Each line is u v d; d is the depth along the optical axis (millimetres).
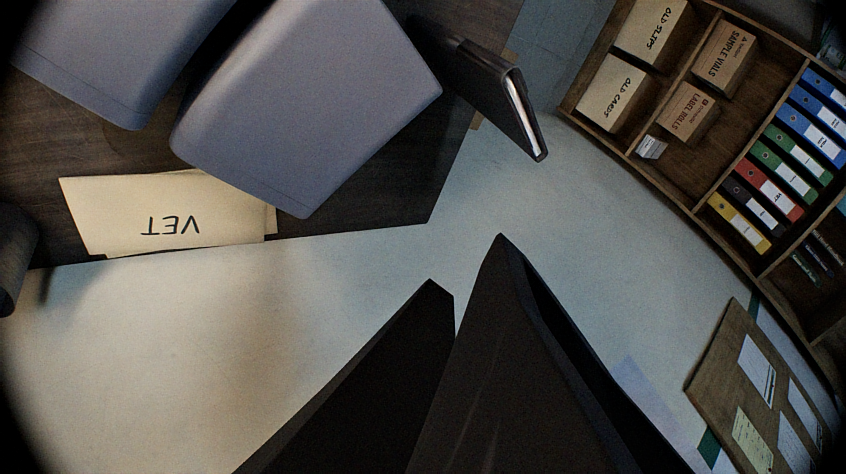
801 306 847
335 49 129
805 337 698
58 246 227
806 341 683
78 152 191
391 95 160
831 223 730
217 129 128
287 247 397
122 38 80
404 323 72
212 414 228
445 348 77
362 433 54
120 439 175
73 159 191
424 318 77
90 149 197
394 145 374
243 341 289
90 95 85
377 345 65
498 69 181
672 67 1204
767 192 811
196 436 209
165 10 83
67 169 192
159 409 210
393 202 449
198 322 283
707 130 1122
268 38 113
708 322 620
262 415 246
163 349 248
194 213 298
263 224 358
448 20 284
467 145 847
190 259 330
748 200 886
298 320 330
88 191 214
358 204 419
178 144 125
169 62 98
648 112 1390
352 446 51
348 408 54
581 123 1459
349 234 453
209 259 340
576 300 514
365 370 60
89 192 215
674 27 999
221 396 243
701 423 386
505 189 727
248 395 254
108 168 218
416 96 168
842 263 620
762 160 817
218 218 319
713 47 894
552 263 570
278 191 171
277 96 132
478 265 497
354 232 460
